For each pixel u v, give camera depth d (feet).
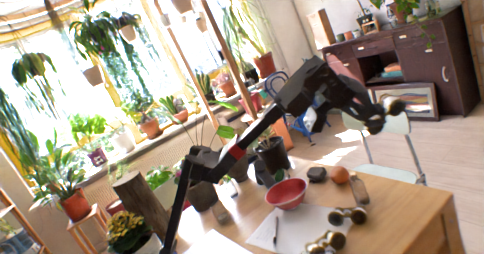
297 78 1.848
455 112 8.050
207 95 10.673
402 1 7.664
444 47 7.300
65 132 8.919
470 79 7.777
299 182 3.252
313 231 2.691
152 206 3.533
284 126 10.921
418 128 8.444
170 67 10.914
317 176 3.369
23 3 7.880
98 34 6.298
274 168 4.011
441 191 2.389
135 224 3.078
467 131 7.093
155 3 9.344
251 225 3.209
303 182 3.182
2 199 7.375
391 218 2.402
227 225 3.418
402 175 4.331
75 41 6.640
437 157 6.774
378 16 9.873
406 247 2.051
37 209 8.854
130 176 3.513
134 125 10.335
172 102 10.453
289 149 11.113
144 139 10.526
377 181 2.960
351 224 2.557
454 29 7.274
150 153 10.077
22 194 8.642
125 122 10.193
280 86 12.871
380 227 2.368
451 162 6.342
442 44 7.307
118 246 2.933
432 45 7.569
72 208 7.130
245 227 3.223
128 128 10.249
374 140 8.992
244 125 11.698
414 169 6.802
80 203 7.277
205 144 10.969
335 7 11.210
